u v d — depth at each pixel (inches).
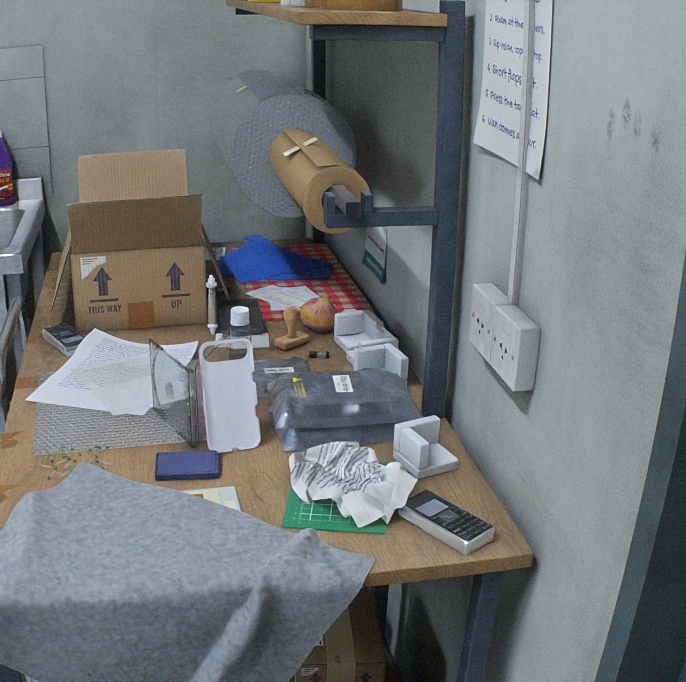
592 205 35.68
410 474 46.54
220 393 52.50
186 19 93.79
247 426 53.14
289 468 51.03
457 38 46.25
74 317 73.09
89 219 64.69
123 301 69.38
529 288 43.14
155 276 68.90
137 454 52.72
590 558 37.82
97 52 94.15
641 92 30.51
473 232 50.37
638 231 32.11
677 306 29.56
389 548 43.84
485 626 45.63
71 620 40.96
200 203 65.03
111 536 44.51
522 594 45.96
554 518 41.65
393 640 74.81
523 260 43.59
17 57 92.92
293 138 60.77
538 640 43.82
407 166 62.27
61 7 91.53
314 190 52.67
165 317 70.41
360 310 70.79
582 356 37.87
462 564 42.61
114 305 69.41
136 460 52.08
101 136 98.15
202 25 94.27
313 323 68.19
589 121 35.02
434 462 49.99
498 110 44.27
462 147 50.79
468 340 52.67
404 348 66.82
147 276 68.81
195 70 96.31
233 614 42.01
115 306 69.45
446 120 48.15
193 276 69.33
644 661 34.81
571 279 38.38
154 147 99.42
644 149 30.92
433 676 63.10
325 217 50.24
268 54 96.46
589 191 35.81
